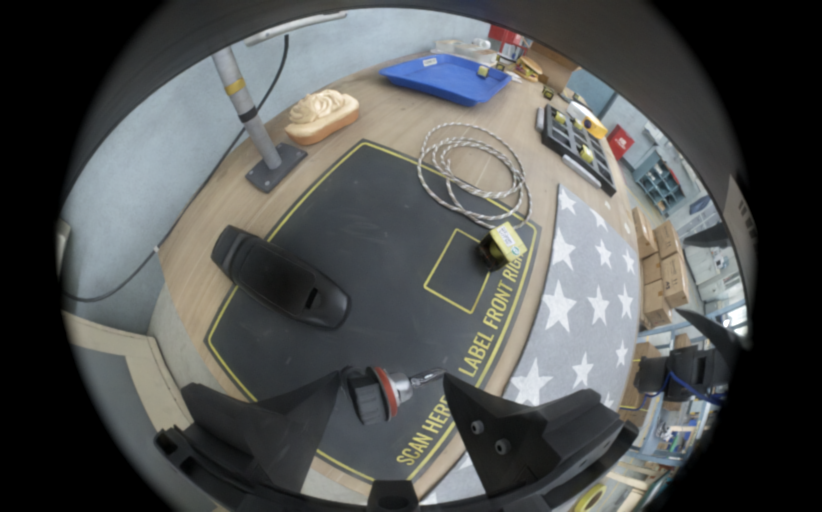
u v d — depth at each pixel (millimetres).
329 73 343
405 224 197
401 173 224
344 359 145
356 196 208
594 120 344
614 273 189
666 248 723
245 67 169
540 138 299
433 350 153
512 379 141
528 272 185
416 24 405
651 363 106
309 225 192
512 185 231
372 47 374
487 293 174
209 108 163
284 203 204
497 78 423
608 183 246
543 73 500
